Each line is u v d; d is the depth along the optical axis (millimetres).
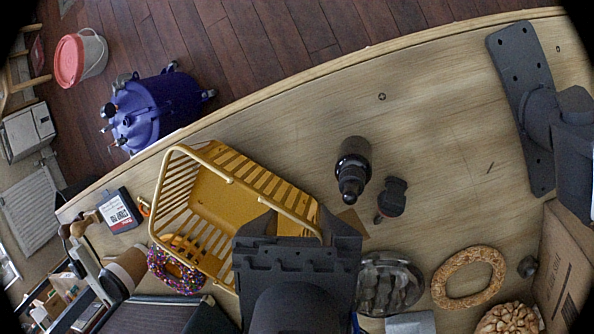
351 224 329
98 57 1210
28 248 1273
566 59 182
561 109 132
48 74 1463
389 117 271
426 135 269
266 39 1107
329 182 314
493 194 273
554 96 150
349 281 176
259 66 1162
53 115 1606
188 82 1138
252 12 1067
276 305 153
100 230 469
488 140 252
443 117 257
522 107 211
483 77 228
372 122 277
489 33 207
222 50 1164
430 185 288
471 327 362
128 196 394
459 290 336
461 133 258
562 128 124
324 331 133
